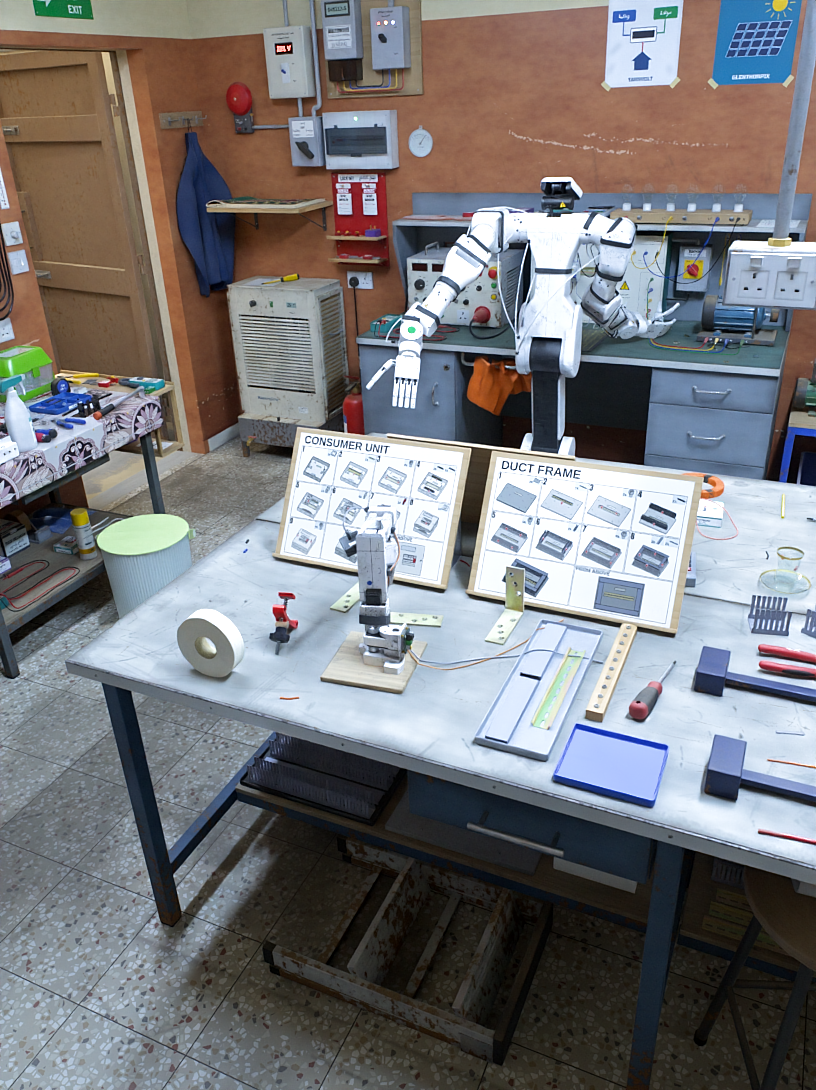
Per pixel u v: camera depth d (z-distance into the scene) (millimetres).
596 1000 1940
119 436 3361
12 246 3621
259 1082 1808
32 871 2334
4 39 3435
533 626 1806
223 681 1679
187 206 4478
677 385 3464
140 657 1764
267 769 2351
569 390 4324
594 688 1612
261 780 2298
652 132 3716
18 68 4554
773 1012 1898
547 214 3106
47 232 5016
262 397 4822
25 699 3017
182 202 4471
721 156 3648
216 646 1651
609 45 3641
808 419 3448
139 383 3626
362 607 1673
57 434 3131
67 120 4502
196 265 4677
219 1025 1924
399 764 1488
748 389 3358
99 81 4263
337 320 4655
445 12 3850
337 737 1523
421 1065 1826
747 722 1510
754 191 3654
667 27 3528
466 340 3812
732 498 2317
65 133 4549
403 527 1991
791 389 3932
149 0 4097
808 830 1289
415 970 1997
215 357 4987
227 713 1621
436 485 1967
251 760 2425
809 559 2008
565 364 3199
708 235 3779
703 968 1999
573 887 1979
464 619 1841
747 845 1268
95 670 1735
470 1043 1818
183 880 2286
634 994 1949
